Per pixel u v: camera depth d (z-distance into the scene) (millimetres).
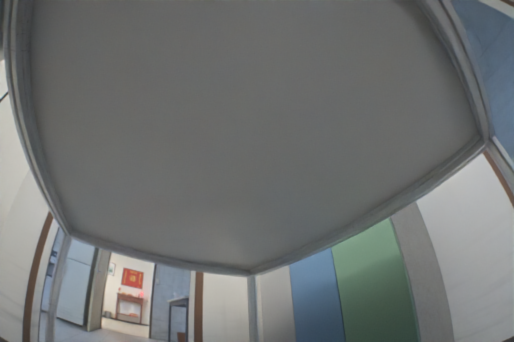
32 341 396
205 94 296
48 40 176
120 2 173
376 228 712
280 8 207
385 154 415
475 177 689
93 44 206
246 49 248
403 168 457
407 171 468
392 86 289
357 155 414
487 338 336
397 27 213
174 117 323
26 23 131
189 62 255
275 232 685
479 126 314
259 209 559
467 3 1198
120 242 765
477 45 1591
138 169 414
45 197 431
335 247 854
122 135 340
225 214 573
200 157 398
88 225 645
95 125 314
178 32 221
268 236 709
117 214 569
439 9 152
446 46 208
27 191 795
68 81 238
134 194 486
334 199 543
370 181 490
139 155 383
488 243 544
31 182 836
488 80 1963
